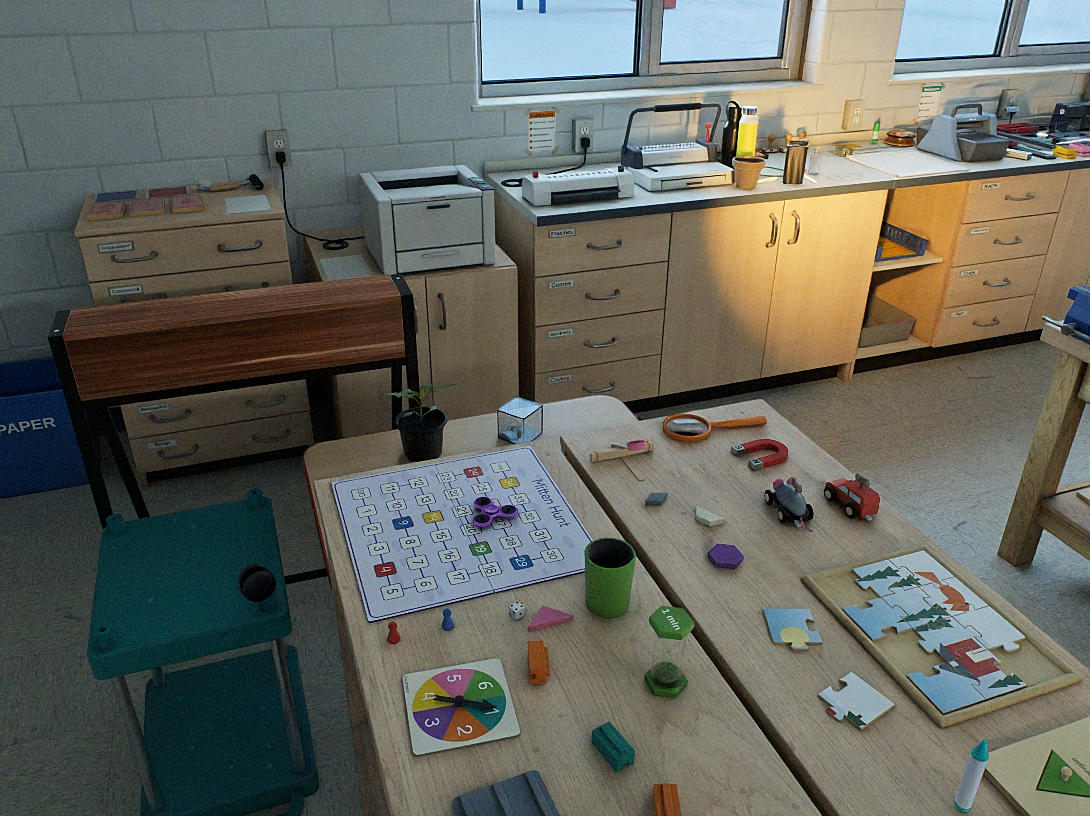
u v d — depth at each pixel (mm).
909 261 3562
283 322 2069
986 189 3464
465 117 3236
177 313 2027
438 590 1193
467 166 3321
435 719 1000
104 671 1620
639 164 3180
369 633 1124
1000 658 1086
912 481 3048
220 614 1702
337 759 2029
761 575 1227
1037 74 4022
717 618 1151
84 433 2032
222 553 1865
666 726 997
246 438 3010
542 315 3035
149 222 2629
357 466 1978
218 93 2921
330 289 2163
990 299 3748
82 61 2750
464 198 2758
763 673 1068
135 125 2880
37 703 2169
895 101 3846
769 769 947
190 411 2894
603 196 2999
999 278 3711
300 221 3200
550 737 983
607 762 954
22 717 2131
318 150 3114
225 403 2927
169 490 2977
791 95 3657
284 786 1905
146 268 2650
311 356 2129
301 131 3063
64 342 1929
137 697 2187
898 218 3810
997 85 3995
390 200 2683
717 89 3546
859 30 3630
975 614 1149
